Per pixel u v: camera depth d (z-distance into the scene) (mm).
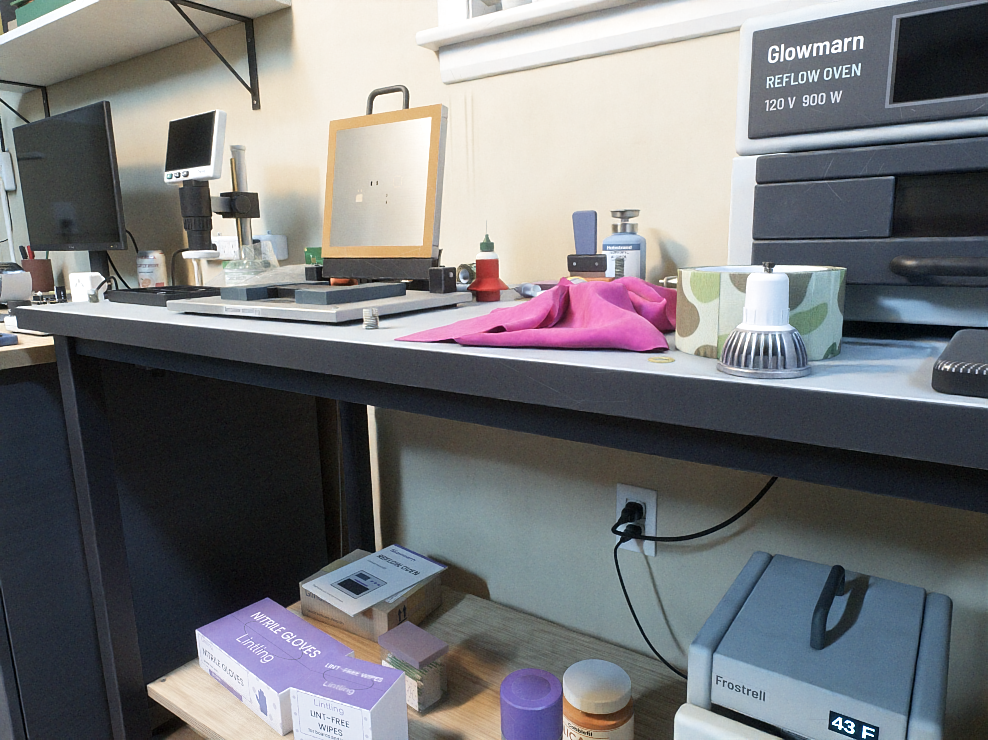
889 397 320
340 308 630
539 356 443
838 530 925
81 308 846
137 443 1124
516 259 1150
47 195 1713
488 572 1310
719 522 1021
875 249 454
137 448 1125
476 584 1334
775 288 364
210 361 718
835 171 460
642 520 1091
